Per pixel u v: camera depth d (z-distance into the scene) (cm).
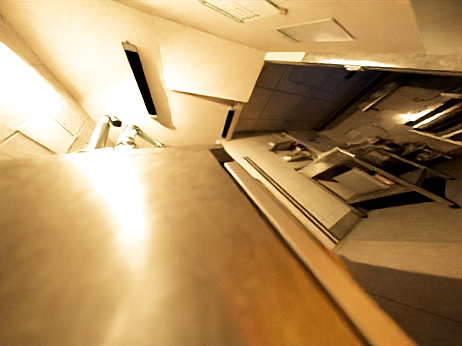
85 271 12.1
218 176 26.7
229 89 111.4
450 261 46.8
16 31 59.0
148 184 21.6
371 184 116.5
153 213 17.8
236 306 12.1
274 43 68.8
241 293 12.9
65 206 16.4
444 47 36.2
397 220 88.2
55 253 12.7
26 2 54.3
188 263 14.0
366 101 253.6
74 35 65.8
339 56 60.4
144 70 88.8
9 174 18.4
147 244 14.7
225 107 144.3
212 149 35.5
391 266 55.0
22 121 48.0
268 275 14.5
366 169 191.5
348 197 138.9
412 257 55.0
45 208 15.7
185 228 17.0
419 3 24.3
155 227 16.4
